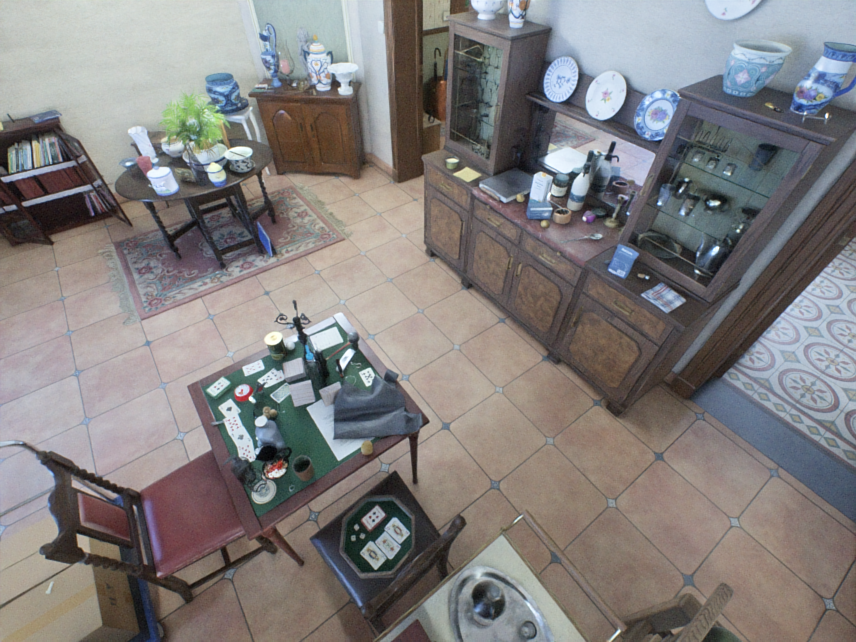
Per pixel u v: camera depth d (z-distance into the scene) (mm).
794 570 2019
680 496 2256
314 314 3165
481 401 2655
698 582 1982
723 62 1771
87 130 3705
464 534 2119
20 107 3369
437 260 3615
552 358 2849
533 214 2449
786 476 2335
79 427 2512
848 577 2000
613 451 2429
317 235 3825
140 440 2457
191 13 3644
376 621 1504
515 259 2694
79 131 3677
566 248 2284
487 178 2801
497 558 1407
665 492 2270
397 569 1564
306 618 1877
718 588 1251
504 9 2523
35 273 3465
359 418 1740
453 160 2894
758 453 2426
